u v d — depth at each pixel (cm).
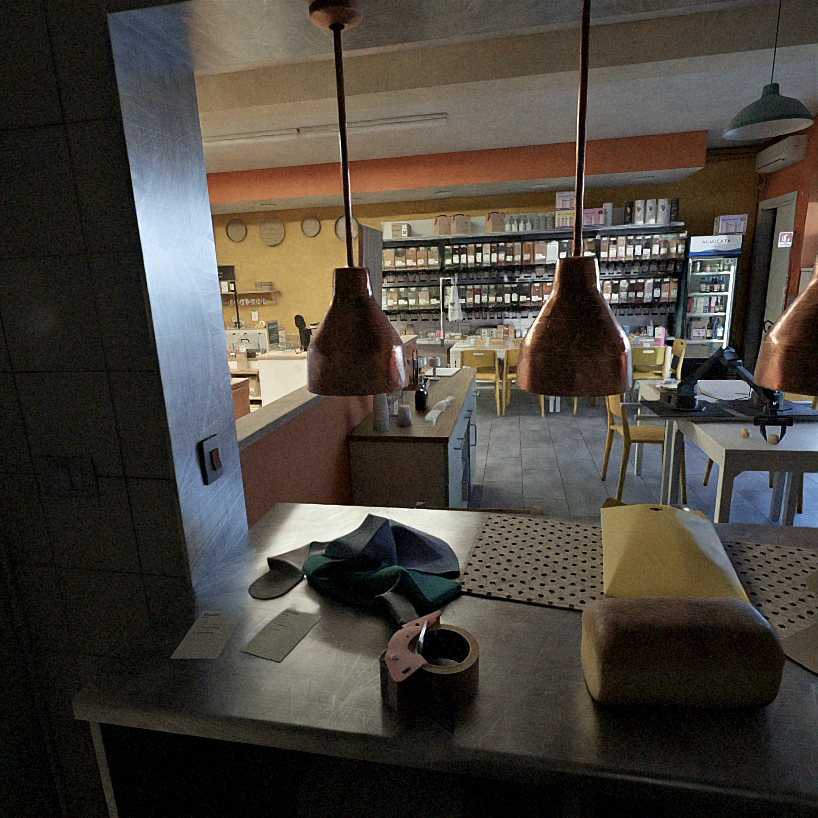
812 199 565.3
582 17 73.2
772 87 269.8
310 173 689.0
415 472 228.8
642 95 469.9
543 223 707.4
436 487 228.6
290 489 172.3
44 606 110.3
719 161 683.9
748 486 384.7
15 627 112.5
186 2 75.5
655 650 64.2
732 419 282.6
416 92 372.0
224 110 393.8
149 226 87.3
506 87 369.1
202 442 101.7
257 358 548.8
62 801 122.2
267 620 89.7
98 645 110.0
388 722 67.9
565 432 535.6
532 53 345.7
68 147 85.2
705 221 704.5
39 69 83.0
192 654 81.9
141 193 85.4
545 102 478.6
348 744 66.3
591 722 66.7
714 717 66.7
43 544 106.3
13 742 112.3
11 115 85.8
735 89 463.7
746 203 690.6
